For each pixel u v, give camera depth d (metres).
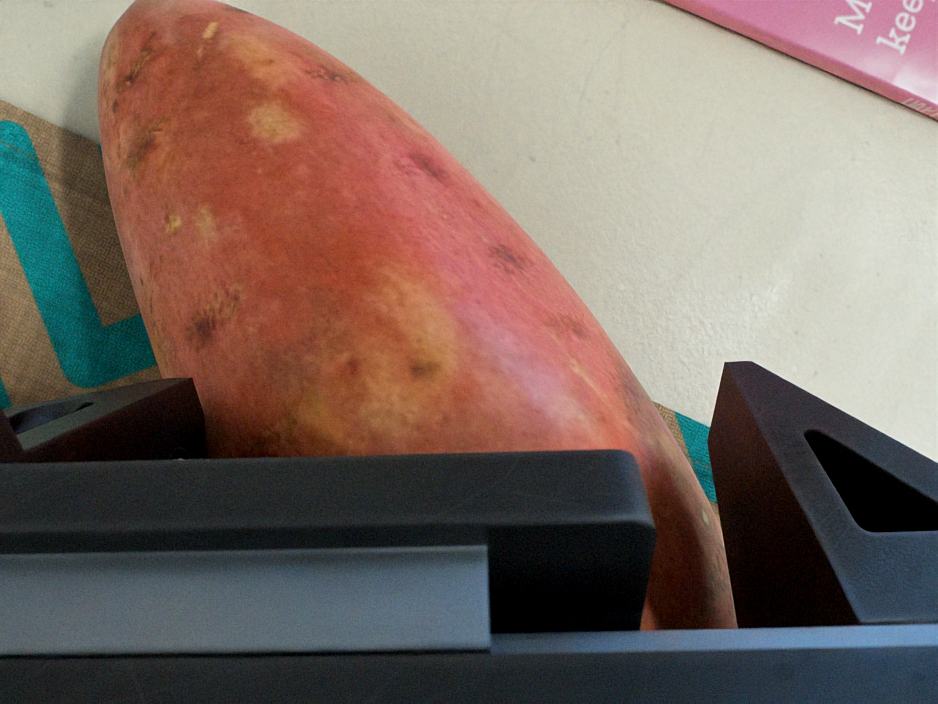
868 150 0.188
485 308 0.109
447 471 0.055
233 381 0.111
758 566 0.097
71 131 0.180
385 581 0.050
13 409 0.090
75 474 0.057
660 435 0.116
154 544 0.053
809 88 0.187
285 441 0.105
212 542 0.053
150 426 0.097
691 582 0.104
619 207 0.186
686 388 0.188
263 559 0.052
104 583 0.051
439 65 0.183
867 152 0.188
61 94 0.180
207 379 0.115
